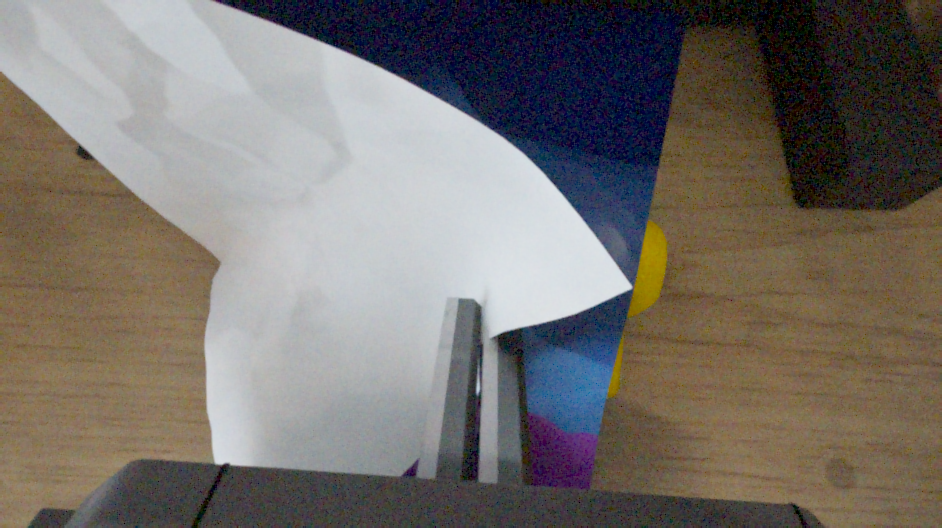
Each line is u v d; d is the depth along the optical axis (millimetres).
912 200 181
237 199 154
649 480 158
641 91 142
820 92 179
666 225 191
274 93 97
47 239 194
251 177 139
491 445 84
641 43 146
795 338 174
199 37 86
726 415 165
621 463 160
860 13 189
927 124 170
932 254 184
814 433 162
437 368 101
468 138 88
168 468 66
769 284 181
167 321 180
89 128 126
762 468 159
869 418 163
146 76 100
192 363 175
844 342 173
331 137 108
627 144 137
